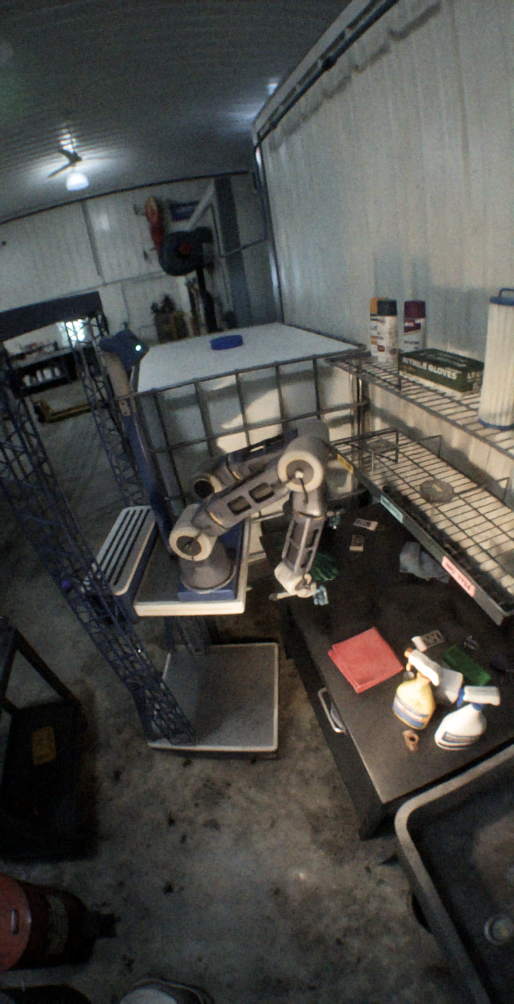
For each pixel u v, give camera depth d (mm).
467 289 902
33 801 1325
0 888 805
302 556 890
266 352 1609
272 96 1428
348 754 1359
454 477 1237
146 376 1574
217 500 885
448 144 739
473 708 675
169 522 1154
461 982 433
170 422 1447
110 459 1307
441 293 1019
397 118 850
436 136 760
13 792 1356
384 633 1113
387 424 1589
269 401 1505
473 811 840
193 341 2215
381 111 892
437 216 902
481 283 855
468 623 1076
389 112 861
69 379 9762
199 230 3811
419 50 636
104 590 1022
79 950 887
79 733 1614
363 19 720
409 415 1382
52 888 1027
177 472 1540
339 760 1344
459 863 731
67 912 927
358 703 937
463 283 898
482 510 1128
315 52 984
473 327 944
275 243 2176
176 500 1644
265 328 2244
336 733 1445
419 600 1193
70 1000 671
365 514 1631
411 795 1168
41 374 9586
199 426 1486
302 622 1204
